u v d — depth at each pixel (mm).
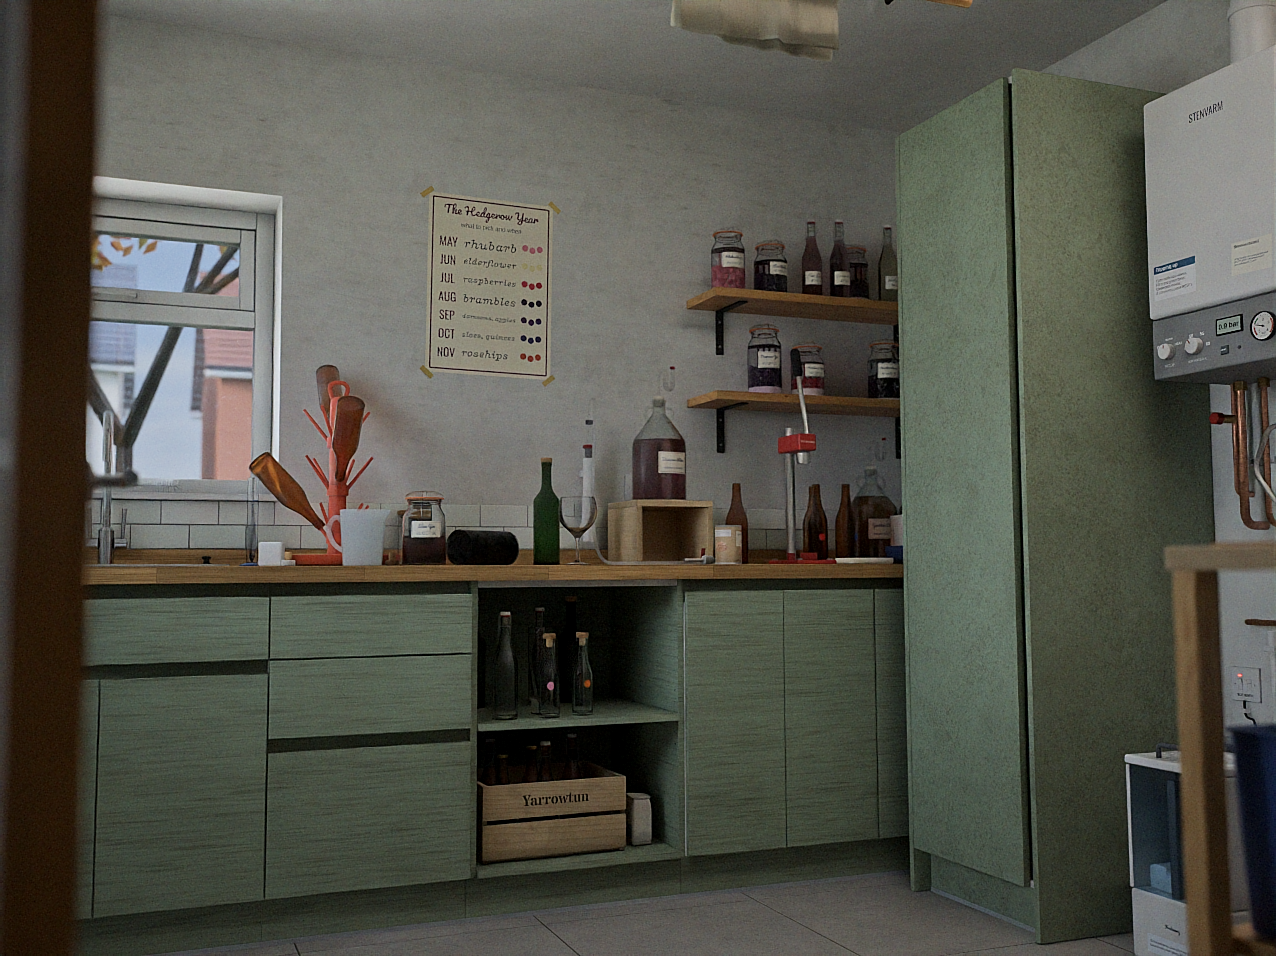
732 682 3476
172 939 2952
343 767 3069
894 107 4286
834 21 2689
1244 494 3125
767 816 3487
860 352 4411
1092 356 3190
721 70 3959
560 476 3964
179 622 2953
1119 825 3118
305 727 3042
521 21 3601
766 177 4319
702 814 3414
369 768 3092
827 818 3557
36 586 684
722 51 3815
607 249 4078
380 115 3829
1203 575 1385
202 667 3009
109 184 3591
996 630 3180
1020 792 3082
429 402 3823
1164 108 3104
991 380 3221
